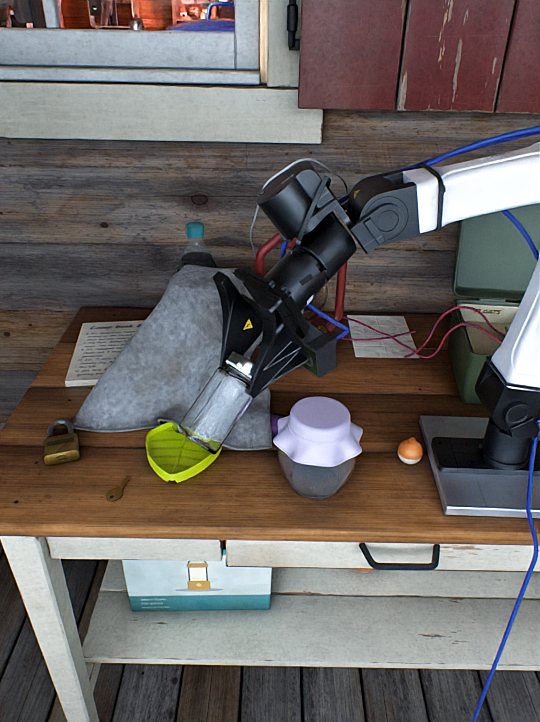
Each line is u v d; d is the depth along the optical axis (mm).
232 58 1074
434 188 615
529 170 621
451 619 1259
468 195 630
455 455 865
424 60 954
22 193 1199
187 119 1095
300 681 1378
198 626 1236
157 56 1073
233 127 1101
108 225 1230
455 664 1176
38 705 1292
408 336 1219
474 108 990
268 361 644
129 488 832
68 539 873
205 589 1229
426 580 1343
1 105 1085
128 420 948
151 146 1144
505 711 1297
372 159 1153
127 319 1264
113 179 1183
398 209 614
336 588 1321
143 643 1202
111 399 949
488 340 1080
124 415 949
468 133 1128
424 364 1127
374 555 866
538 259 727
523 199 637
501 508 789
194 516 789
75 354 1115
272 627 1237
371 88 978
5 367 1419
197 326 934
